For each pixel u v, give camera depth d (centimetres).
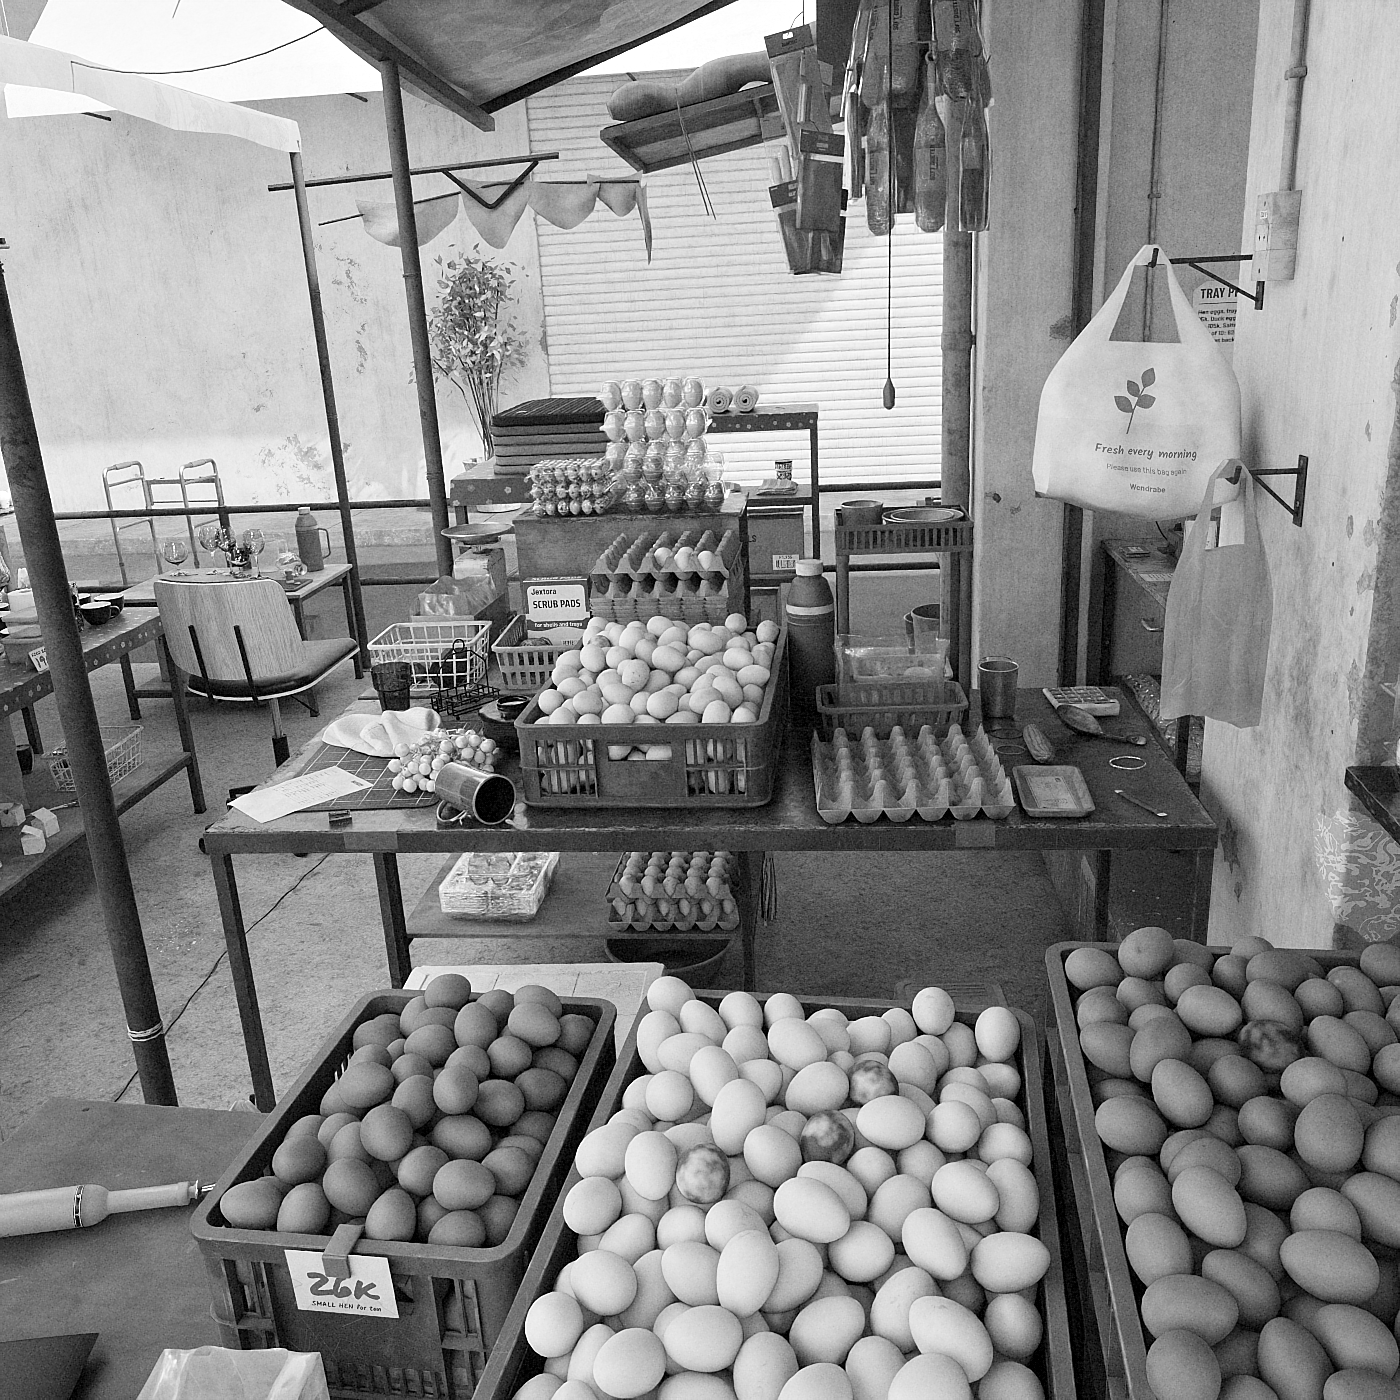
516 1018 127.8
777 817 201.4
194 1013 324.5
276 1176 117.7
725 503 301.5
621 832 200.1
